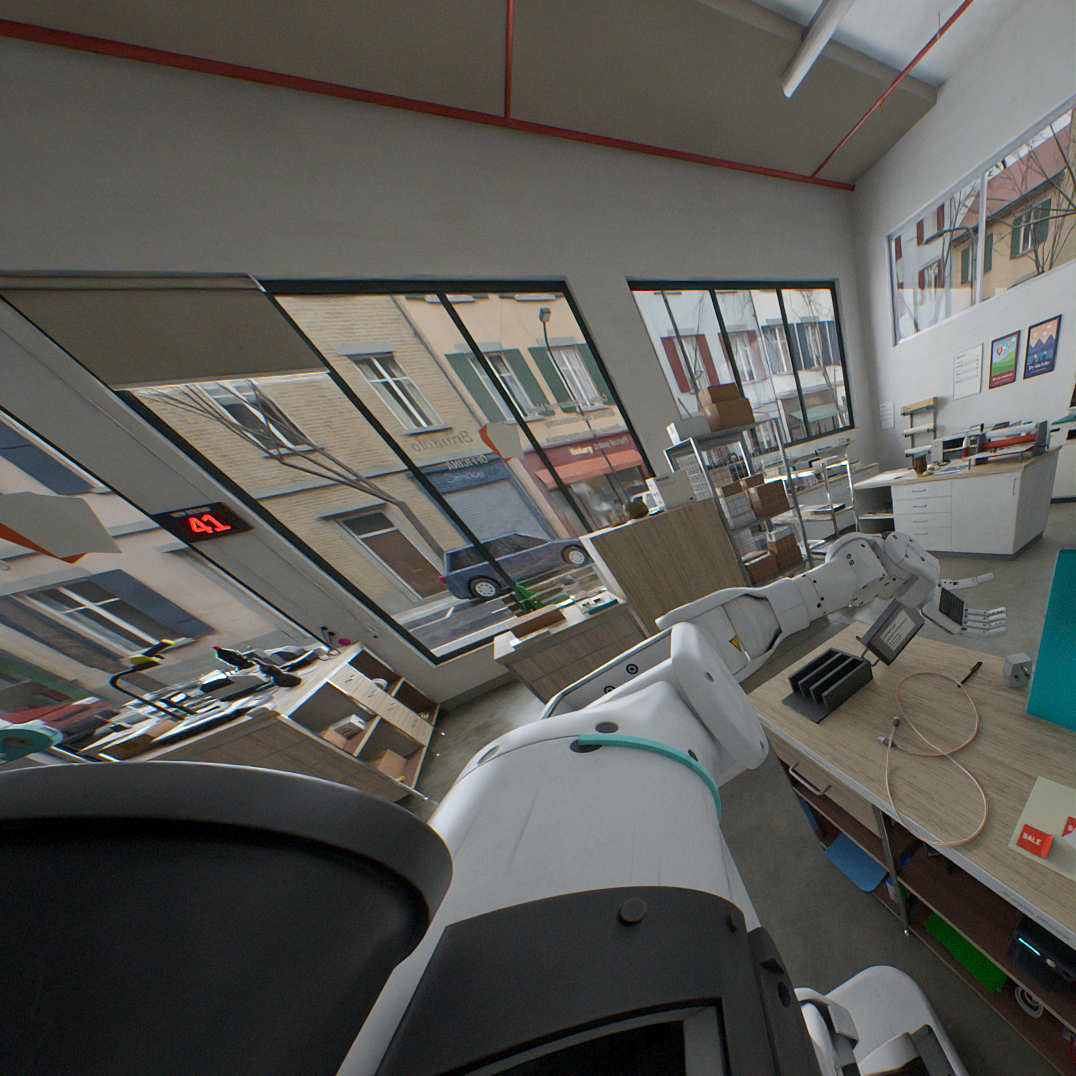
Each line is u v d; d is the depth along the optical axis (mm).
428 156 2653
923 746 660
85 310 2118
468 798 103
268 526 2756
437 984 60
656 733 147
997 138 3616
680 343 6834
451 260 2871
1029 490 3190
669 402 4197
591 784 109
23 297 2009
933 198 4196
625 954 71
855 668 822
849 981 852
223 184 2225
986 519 3398
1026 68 3275
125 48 1894
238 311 2413
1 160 1857
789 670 998
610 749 125
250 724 1908
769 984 101
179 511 2454
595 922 74
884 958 1166
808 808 1278
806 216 4511
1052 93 3253
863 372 5875
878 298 5186
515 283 3193
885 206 4543
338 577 3086
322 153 2394
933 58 3363
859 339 5617
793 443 5567
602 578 4003
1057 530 3897
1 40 1781
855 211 4794
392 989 63
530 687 2074
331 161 2422
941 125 3830
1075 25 2998
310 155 2370
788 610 504
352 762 2220
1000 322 4392
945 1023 1012
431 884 53
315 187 2416
